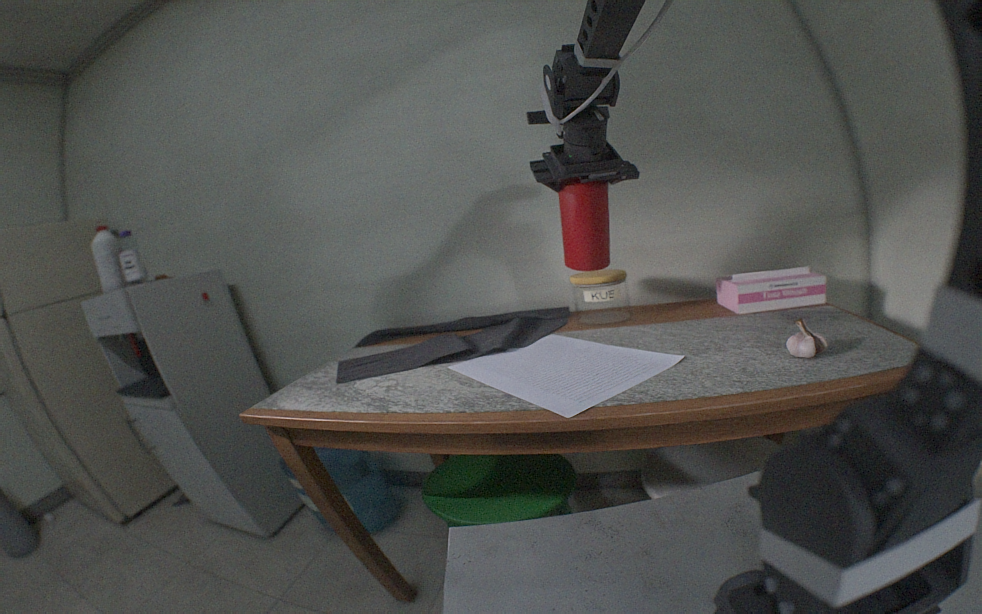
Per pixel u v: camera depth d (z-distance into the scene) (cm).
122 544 84.4
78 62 99.4
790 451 12.1
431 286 102.3
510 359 65.1
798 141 70.0
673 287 89.3
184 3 85.1
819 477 10.0
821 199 73.3
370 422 48.4
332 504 61.2
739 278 71.8
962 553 5.5
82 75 106.7
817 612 7.7
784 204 76.4
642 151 80.6
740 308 69.2
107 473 98.9
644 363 53.8
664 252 87.2
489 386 54.8
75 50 89.5
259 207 106.0
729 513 25.4
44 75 91.6
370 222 100.2
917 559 6.3
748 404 37.1
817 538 9.2
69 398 94.3
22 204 107.3
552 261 93.7
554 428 42.8
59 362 93.6
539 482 70.8
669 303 87.0
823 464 9.9
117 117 108.6
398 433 51.2
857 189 69.5
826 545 8.5
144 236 121.8
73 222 101.7
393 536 101.2
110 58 100.1
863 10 33.6
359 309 109.2
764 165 74.6
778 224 78.4
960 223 5.6
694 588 18.4
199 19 87.2
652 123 77.7
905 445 7.6
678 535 24.5
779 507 12.3
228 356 107.2
